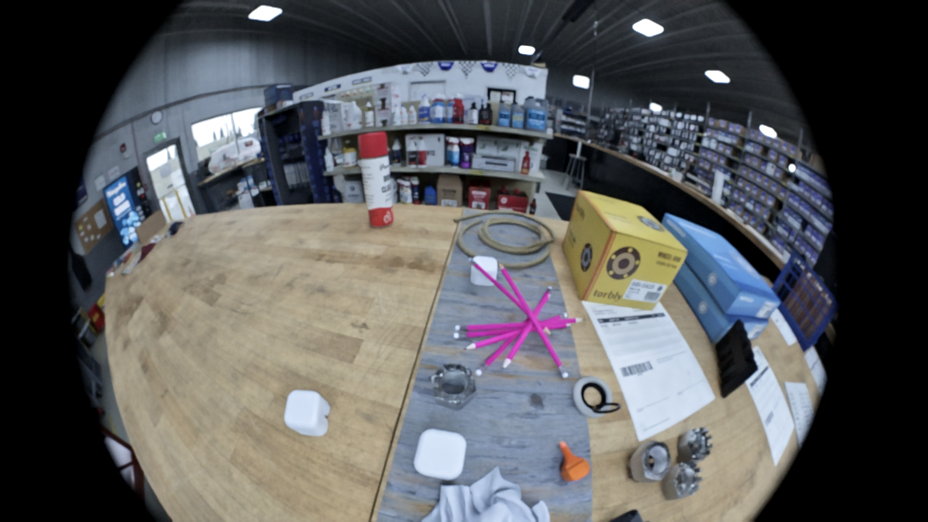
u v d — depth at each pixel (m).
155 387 0.132
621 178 2.421
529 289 0.390
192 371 0.193
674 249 0.259
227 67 1.963
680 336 0.286
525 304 0.296
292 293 0.364
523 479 0.163
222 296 0.339
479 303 0.362
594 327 0.321
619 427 0.192
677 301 0.361
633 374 0.246
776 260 0.381
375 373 0.261
